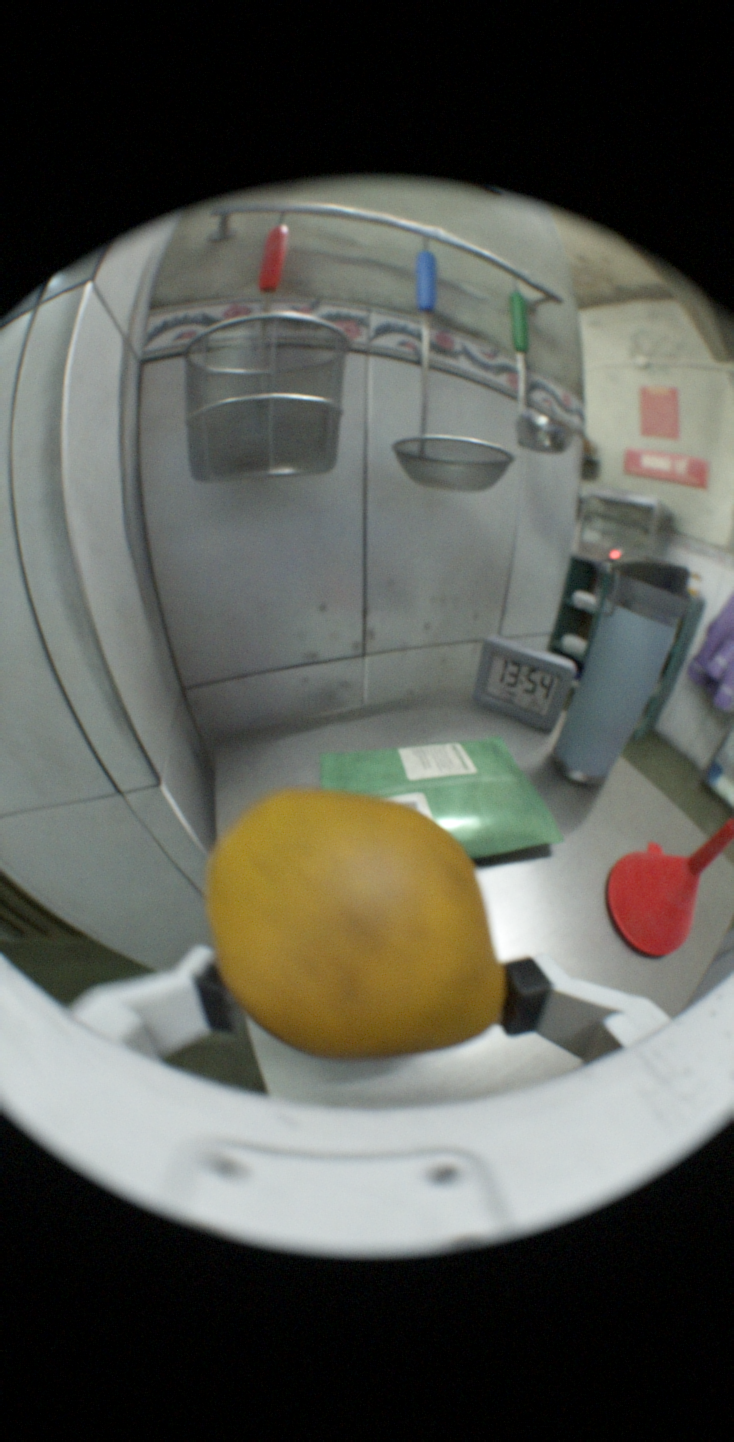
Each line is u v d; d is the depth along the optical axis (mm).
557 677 354
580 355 215
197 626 318
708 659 1087
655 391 663
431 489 324
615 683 236
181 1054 404
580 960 156
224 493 250
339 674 430
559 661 342
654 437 889
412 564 376
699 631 1153
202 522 258
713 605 1018
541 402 272
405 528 345
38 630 122
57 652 135
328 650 403
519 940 179
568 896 203
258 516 278
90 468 110
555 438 223
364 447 270
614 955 151
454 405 260
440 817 237
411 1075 106
